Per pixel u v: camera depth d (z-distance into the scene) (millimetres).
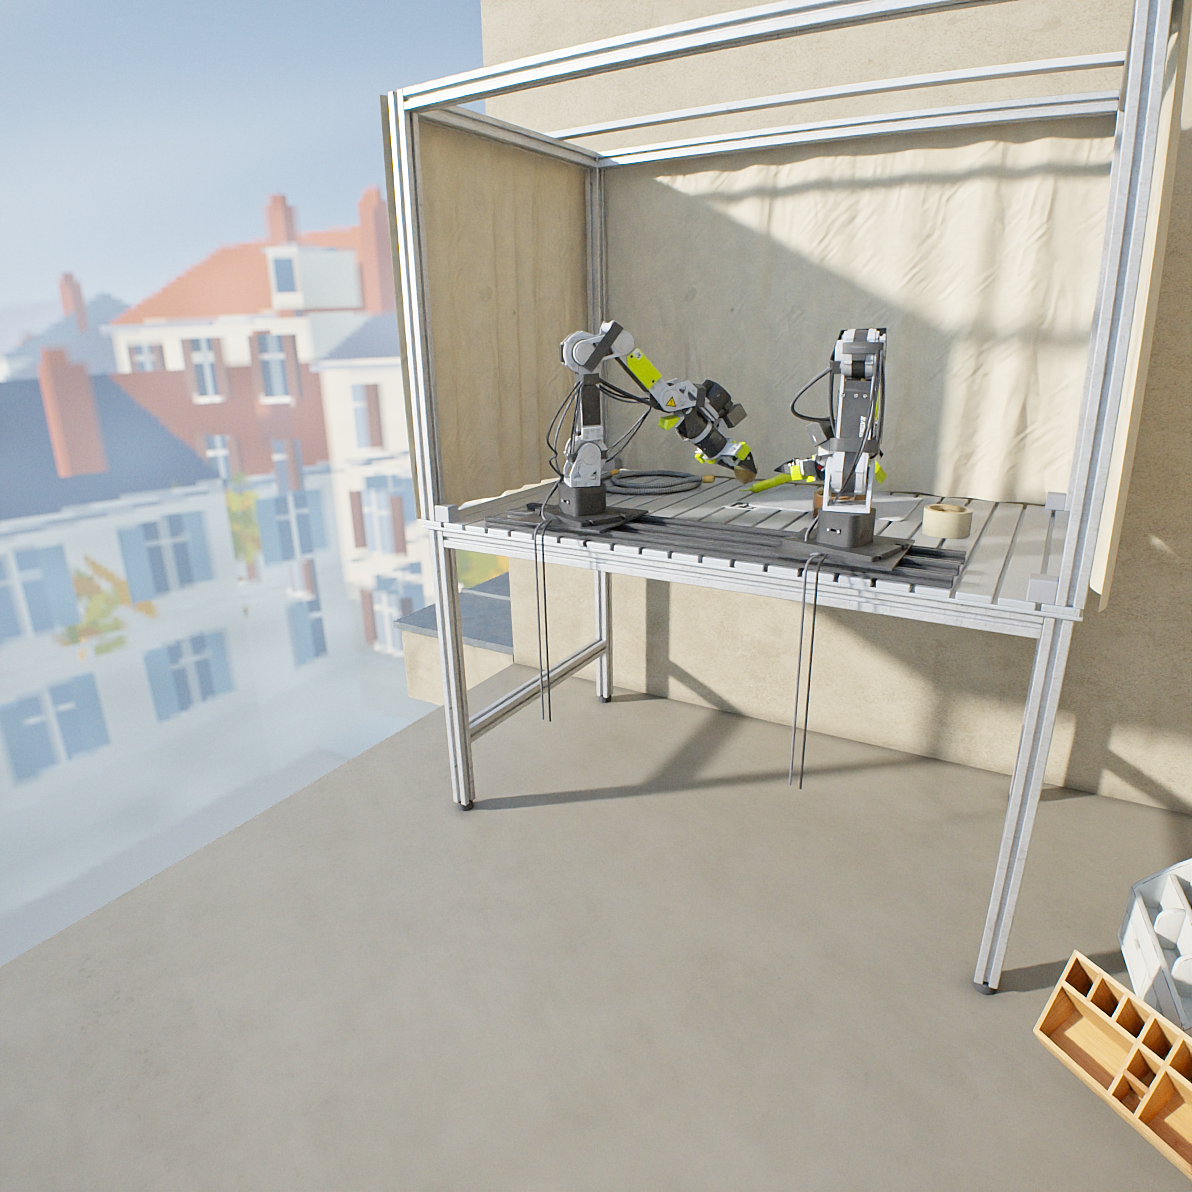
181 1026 1351
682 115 1723
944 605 1235
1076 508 1090
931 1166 1087
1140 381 1024
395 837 1891
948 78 1443
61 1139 1134
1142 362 1013
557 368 2147
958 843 1813
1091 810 1914
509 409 2010
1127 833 1817
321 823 1948
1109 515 1165
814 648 2276
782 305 1985
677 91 2016
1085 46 1555
